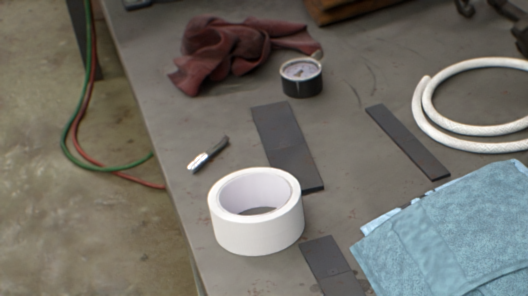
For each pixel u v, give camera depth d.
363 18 1.458
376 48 1.389
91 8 2.942
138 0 1.508
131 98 3.082
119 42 1.439
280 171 1.097
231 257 1.062
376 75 1.334
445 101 1.276
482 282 0.944
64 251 2.531
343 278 1.020
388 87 1.309
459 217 0.997
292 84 1.283
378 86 1.312
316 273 1.028
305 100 1.294
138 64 1.387
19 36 3.430
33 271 2.477
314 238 1.079
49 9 3.576
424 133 1.223
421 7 1.476
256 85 1.329
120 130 2.947
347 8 1.440
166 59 1.394
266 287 1.023
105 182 2.750
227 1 1.522
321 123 1.251
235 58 1.359
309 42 1.389
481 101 1.272
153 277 2.438
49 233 2.590
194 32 1.331
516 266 0.949
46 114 3.035
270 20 1.396
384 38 1.410
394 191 1.136
